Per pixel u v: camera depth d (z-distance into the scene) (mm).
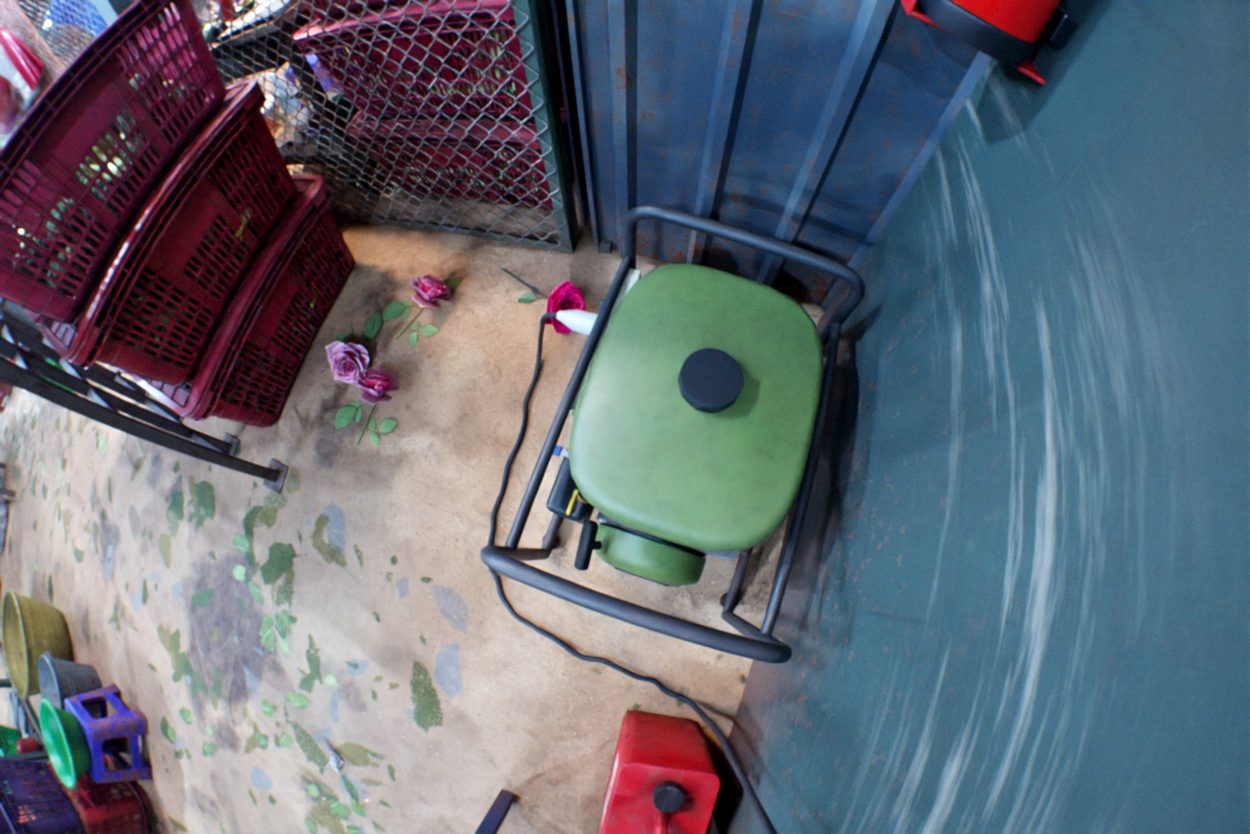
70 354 353
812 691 545
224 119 523
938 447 444
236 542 907
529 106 859
